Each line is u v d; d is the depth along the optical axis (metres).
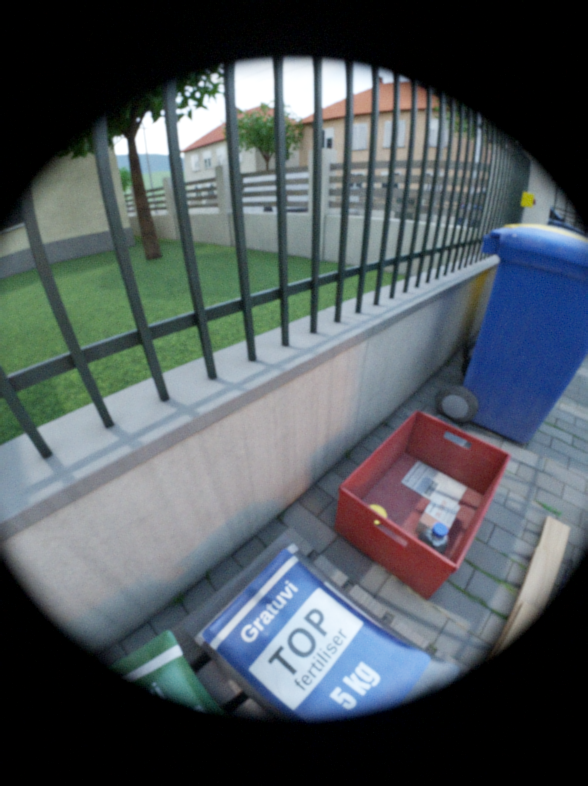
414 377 1.508
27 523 0.393
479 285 1.792
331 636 0.494
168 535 0.657
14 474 0.436
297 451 0.932
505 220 2.087
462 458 1.056
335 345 0.819
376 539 0.821
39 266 0.361
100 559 0.538
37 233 0.341
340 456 1.212
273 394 0.726
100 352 0.490
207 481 0.681
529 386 1.118
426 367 1.597
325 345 0.814
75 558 0.493
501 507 1.009
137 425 0.544
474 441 0.994
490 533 0.929
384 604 0.772
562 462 1.162
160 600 0.733
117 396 0.624
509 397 1.198
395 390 1.373
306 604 0.550
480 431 1.353
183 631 0.642
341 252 0.825
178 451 0.582
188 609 0.765
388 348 1.118
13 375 0.401
